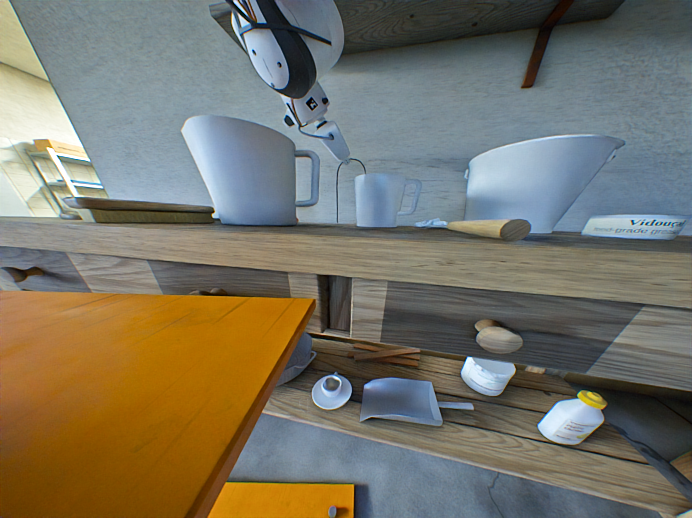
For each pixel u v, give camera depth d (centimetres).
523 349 18.1
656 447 58.4
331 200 70.0
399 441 44.5
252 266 17.5
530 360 18.4
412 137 57.2
